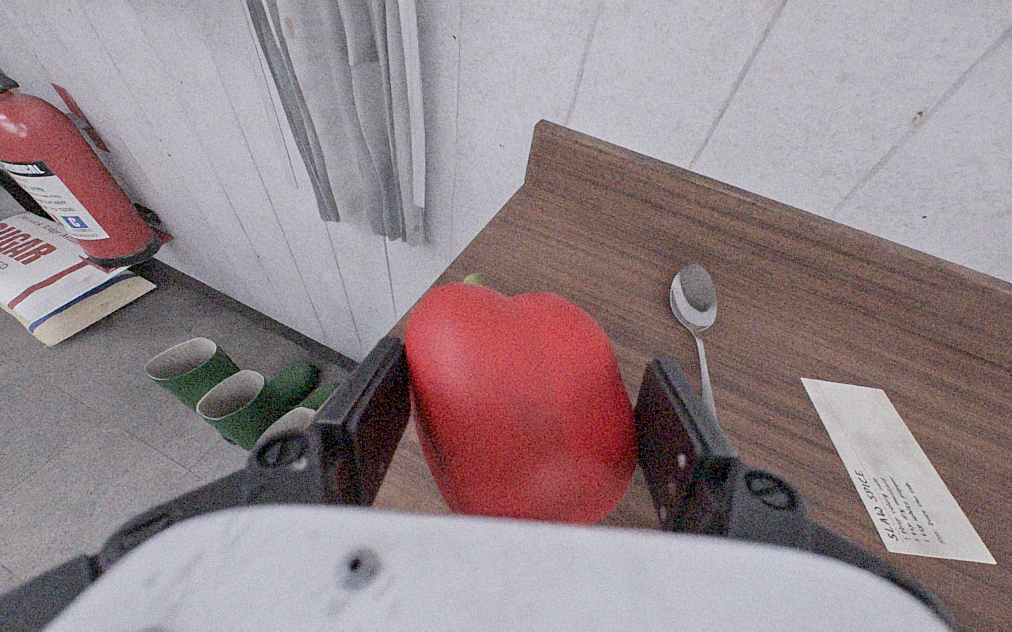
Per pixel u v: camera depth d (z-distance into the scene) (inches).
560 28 13.72
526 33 14.28
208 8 19.59
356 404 3.31
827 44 11.19
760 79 12.35
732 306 14.18
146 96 26.90
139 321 47.75
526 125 16.68
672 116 14.10
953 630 2.21
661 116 14.25
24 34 28.07
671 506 3.47
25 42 28.82
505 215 15.74
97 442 38.37
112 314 47.84
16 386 40.63
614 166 15.34
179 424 40.65
